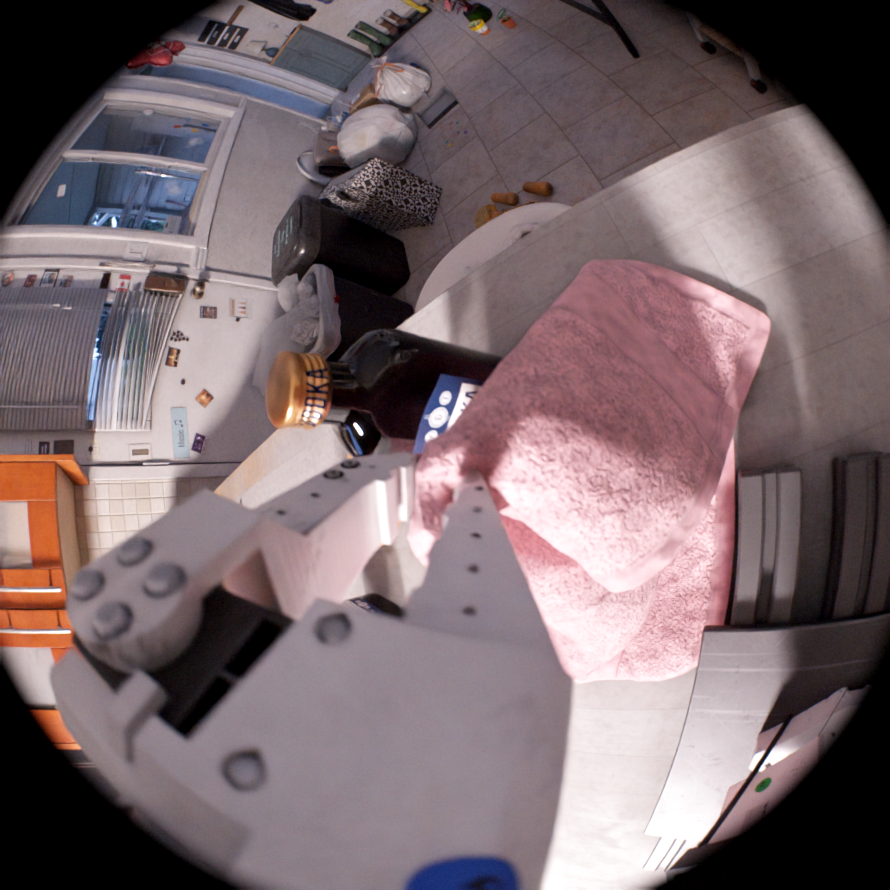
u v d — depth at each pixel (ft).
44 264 2.422
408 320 0.982
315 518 0.229
